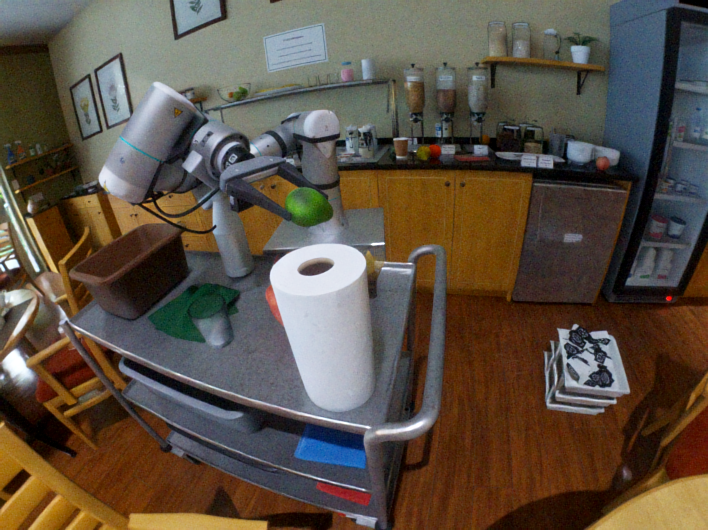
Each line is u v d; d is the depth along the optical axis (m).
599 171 1.249
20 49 2.066
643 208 1.218
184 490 0.907
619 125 1.384
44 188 2.812
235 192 0.423
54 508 0.253
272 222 1.968
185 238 2.294
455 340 1.583
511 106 1.777
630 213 1.351
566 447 0.912
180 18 1.970
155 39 2.122
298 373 0.493
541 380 1.241
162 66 2.254
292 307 0.325
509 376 1.306
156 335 0.597
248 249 0.799
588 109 1.599
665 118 0.964
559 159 1.406
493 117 1.853
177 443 0.943
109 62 2.316
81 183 3.382
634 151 1.261
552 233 1.465
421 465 0.996
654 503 0.250
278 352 0.541
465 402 1.227
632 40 1.063
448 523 0.771
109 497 0.813
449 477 0.930
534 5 1.382
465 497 0.846
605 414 0.979
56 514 0.251
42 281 2.721
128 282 0.614
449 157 1.600
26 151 2.481
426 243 1.744
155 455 1.037
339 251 0.388
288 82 2.105
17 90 2.185
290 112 2.226
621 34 1.145
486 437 1.052
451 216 1.621
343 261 0.364
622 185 1.278
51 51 2.427
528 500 0.774
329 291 0.312
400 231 1.752
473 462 0.966
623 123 1.335
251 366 0.512
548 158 1.322
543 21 1.417
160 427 1.177
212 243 2.224
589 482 0.754
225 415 0.596
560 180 1.382
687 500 0.230
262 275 0.795
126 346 0.563
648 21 0.891
